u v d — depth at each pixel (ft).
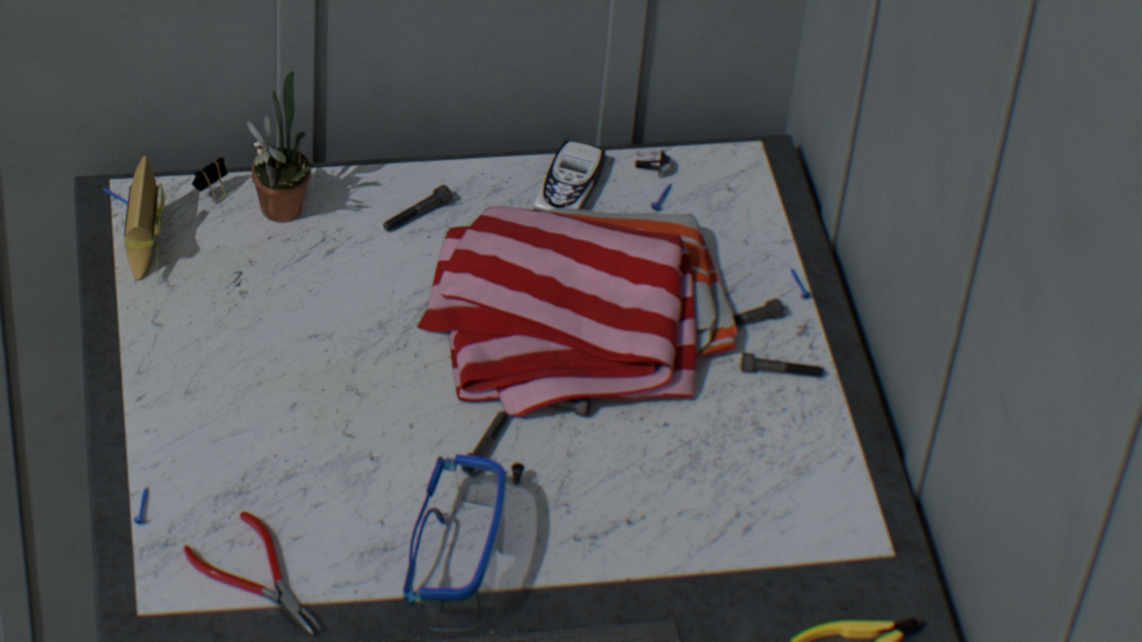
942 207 6.761
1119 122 5.502
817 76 7.916
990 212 6.380
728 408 7.219
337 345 7.421
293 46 7.922
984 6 6.352
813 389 7.267
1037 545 6.107
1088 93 5.679
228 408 7.241
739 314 7.446
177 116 8.087
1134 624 5.488
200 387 7.302
